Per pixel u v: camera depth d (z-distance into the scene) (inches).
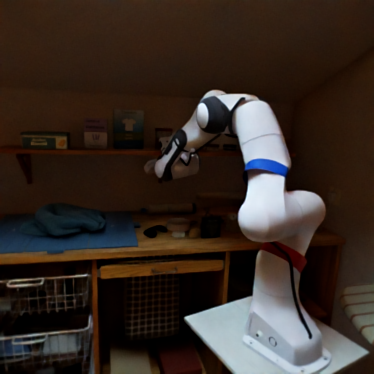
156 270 52.63
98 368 54.38
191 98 70.21
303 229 30.22
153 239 55.54
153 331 62.24
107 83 61.89
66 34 46.54
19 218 63.16
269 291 30.96
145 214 69.71
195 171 49.47
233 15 44.08
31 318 62.72
